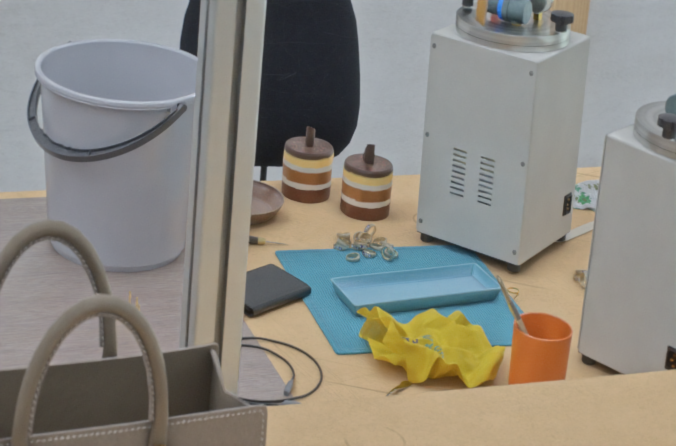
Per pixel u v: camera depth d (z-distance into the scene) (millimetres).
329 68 3902
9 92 4624
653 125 2663
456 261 3058
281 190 3239
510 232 3017
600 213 2713
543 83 2959
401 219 3195
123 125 2785
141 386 1732
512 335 2838
